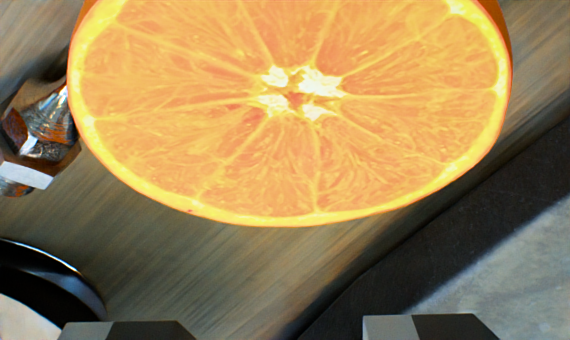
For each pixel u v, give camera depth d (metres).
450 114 0.251
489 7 0.233
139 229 0.337
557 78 0.292
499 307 0.309
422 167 0.263
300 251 0.342
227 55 0.241
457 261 0.304
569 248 0.291
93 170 0.320
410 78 0.244
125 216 0.333
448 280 0.305
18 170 0.291
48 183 0.294
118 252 0.344
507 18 0.279
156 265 0.348
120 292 0.358
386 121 0.253
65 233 0.339
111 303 0.362
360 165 0.262
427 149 0.259
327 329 0.342
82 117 0.252
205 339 0.374
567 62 0.288
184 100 0.249
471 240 0.302
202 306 0.362
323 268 0.348
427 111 0.251
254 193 0.269
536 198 0.288
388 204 0.271
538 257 0.294
